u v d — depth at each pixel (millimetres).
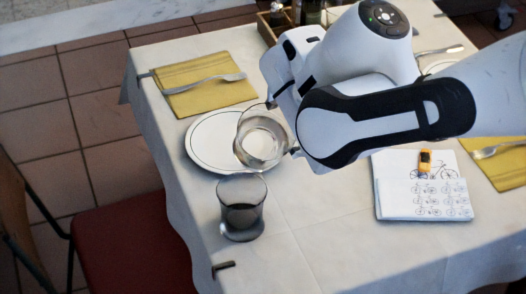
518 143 1536
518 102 685
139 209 1789
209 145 1528
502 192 1448
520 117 693
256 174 1480
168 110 1615
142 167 2531
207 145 1528
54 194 2432
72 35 3086
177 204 1511
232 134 1553
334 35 913
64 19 3174
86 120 2700
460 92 711
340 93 845
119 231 1738
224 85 1677
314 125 851
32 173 2500
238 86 1675
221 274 1301
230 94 1654
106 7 3242
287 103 1085
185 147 1533
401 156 1506
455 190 1431
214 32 1830
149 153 2582
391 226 1386
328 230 1378
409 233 1374
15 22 3160
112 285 1623
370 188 1457
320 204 1425
